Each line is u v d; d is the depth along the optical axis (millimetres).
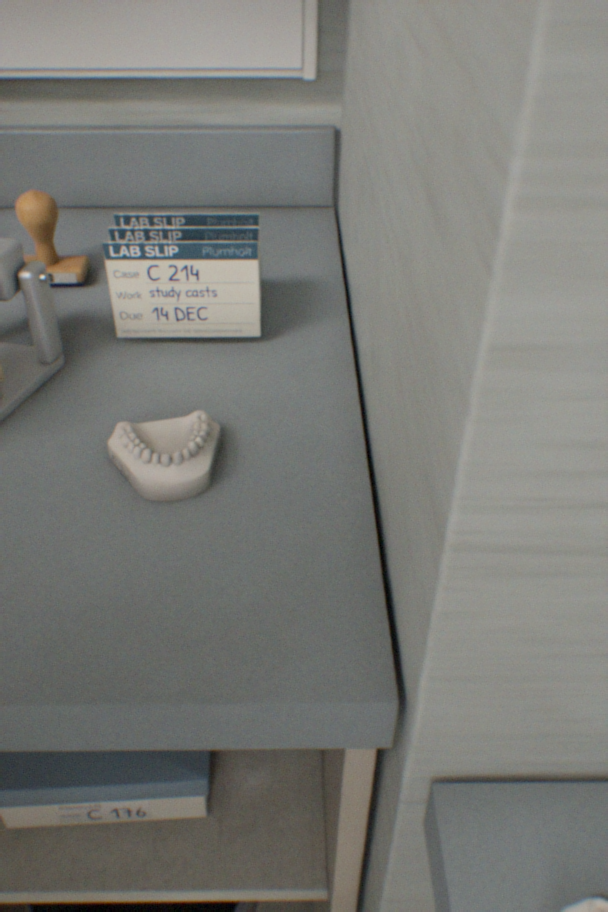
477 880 341
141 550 435
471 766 374
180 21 683
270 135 753
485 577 291
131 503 463
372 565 426
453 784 374
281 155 765
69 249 724
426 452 316
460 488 264
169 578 419
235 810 673
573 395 240
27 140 754
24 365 561
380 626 395
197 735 377
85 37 690
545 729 355
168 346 596
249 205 796
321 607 404
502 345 228
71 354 588
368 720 370
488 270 219
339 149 782
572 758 371
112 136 752
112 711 364
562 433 249
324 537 442
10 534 444
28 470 486
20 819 652
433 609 305
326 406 538
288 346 596
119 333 588
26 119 761
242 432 515
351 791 475
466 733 356
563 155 194
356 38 602
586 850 350
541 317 223
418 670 338
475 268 234
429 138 306
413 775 379
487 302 222
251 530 446
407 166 360
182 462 462
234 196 790
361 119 567
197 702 362
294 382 560
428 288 310
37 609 403
